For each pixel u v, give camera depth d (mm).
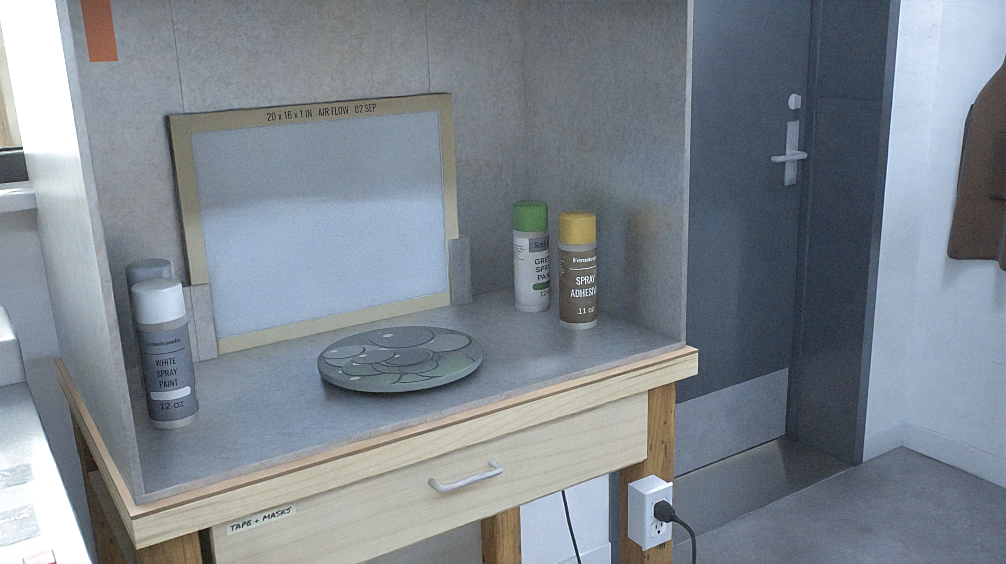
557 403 1384
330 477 1198
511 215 1834
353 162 1598
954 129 2763
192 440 1226
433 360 1411
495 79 1746
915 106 2760
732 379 2956
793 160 2880
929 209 2879
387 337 1520
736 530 2635
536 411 1365
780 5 2711
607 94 1577
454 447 1297
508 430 1344
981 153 2661
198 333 1499
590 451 1471
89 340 1186
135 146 1422
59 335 1531
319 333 1629
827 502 2768
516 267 1696
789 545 2554
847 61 2725
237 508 1136
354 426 1253
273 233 1547
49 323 1572
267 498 1155
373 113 1595
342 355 1445
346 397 1350
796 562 2475
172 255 1488
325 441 1211
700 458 2953
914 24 2673
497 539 2104
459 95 1712
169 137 1435
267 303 1568
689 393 2860
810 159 2884
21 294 1538
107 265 1010
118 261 1445
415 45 1641
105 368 1099
